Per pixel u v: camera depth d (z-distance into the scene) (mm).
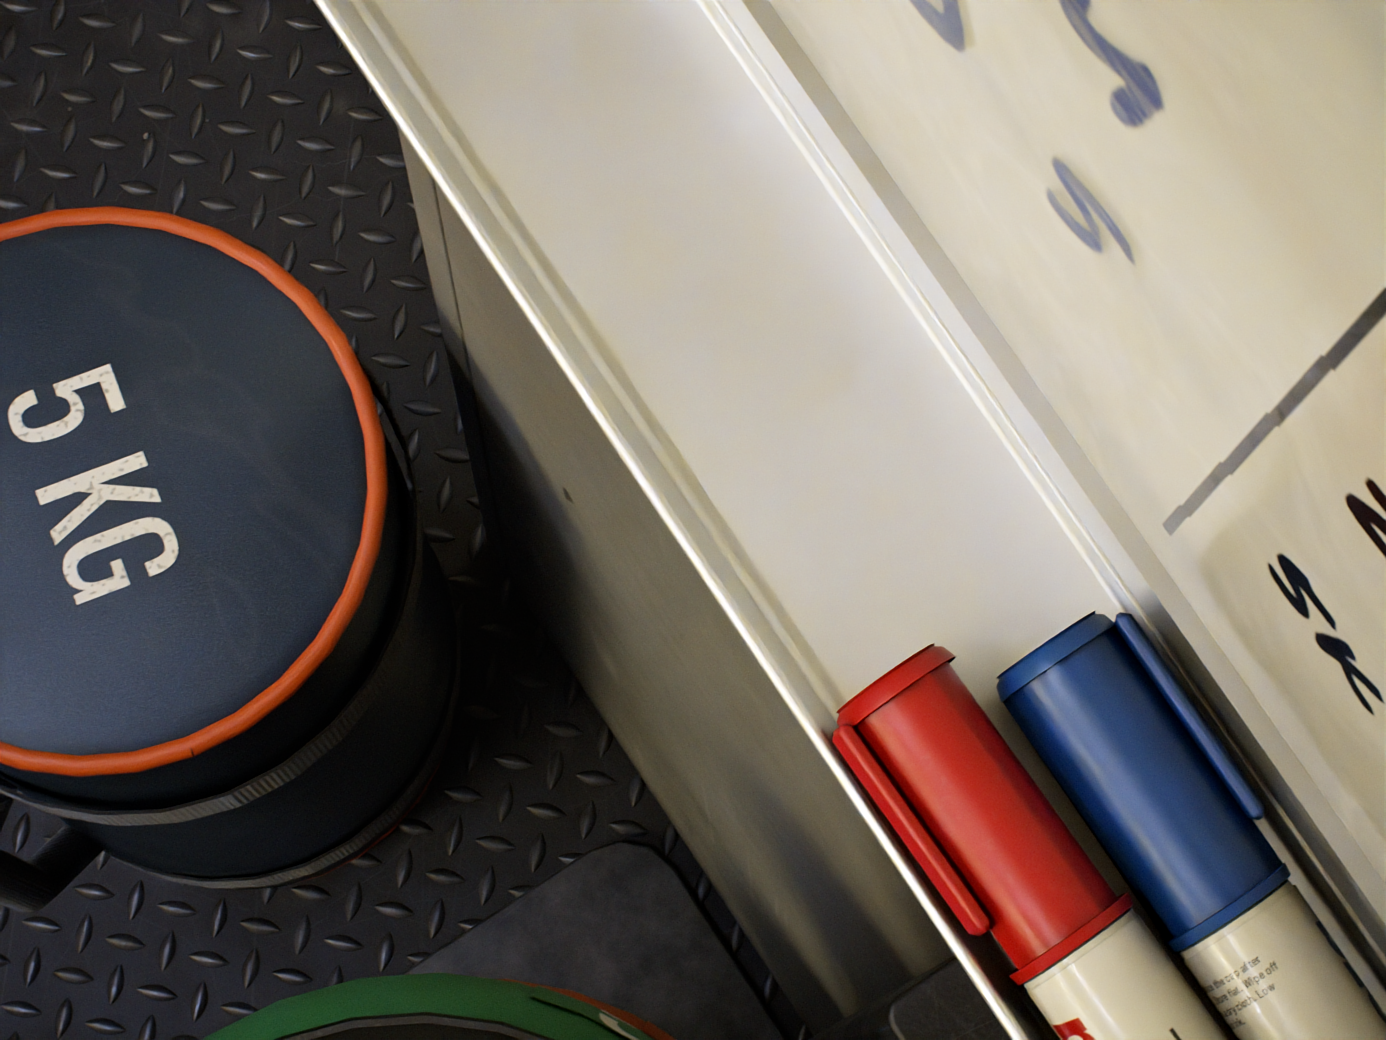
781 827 1137
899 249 429
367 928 1584
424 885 1589
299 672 1106
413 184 1008
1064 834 410
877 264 439
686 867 1594
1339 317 303
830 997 1361
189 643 1106
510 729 1605
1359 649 359
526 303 427
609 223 439
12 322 1126
